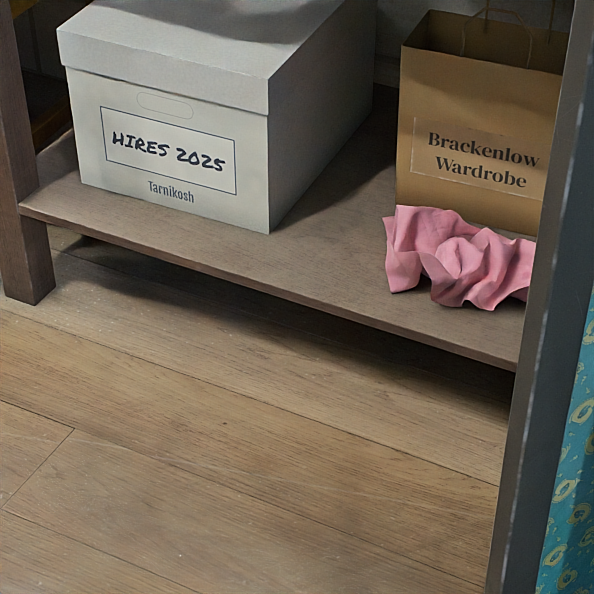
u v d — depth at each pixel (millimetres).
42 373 1892
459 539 1640
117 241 1831
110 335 1959
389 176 1945
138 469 1737
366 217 1860
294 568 1603
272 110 1699
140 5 1822
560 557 1146
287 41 1737
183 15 1798
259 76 1661
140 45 1728
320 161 1937
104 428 1800
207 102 1729
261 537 1642
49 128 2193
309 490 1706
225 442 1777
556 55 1763
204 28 1767
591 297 936
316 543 1634
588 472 1085
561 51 1757
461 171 1799
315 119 1868
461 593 1573
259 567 1604
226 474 1730
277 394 1853
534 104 1688
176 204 1870
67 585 1585
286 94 1728
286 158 1804
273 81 1675
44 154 1996
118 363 1909
